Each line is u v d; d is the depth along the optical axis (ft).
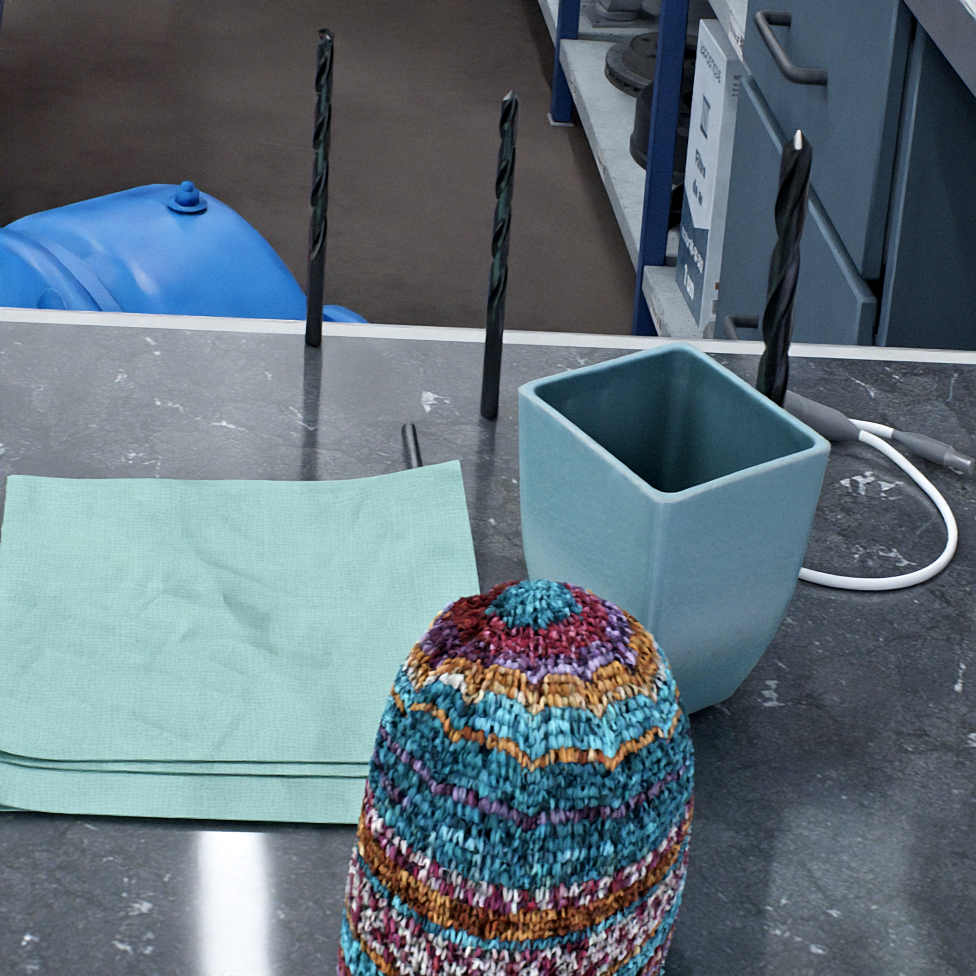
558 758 2.194
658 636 2.784
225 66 14.721
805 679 3.050
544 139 14.223
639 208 12.187
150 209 6.541
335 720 2.845
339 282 12.271
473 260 12.664
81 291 6.143
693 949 2.582
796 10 7.111
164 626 2.978
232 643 2.961
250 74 14.648
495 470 3.430
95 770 2.730
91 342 3.642
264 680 2.900
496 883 2.172
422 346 3.741
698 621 2.821
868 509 3.442
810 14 6.954
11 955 2.467
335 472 3.379
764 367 3.146
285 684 2.897
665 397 3.049
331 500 3.249
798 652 3.102
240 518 3.210
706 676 2.897
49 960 2.466
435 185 13.469
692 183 11.165
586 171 13.865
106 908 2.543
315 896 2.594
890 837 2.786
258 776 2.751
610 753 2.215
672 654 2.818
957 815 2.835
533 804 2.182
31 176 13.019
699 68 11.051
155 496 3.222
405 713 2.288
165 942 2.507
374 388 3.606
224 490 3.246
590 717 2.219
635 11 14.593
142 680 2.875
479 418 3.558
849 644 3.131
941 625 3.193
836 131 6.656
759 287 7.488
